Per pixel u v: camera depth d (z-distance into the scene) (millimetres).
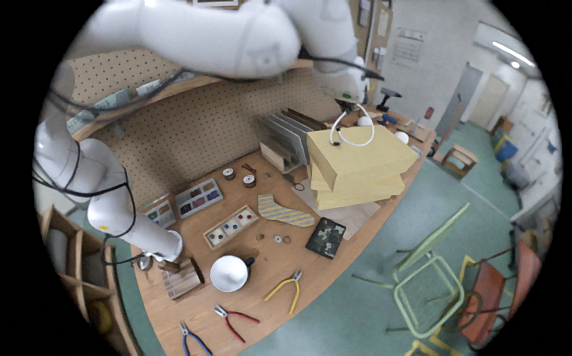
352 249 444
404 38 1381
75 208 1138
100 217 179
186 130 500
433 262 729
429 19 1000
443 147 2440
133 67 261
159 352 441
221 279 353
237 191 606
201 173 652
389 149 432
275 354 617
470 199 1521
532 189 1081
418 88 1653
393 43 1528
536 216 647
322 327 769
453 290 568
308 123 625
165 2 60
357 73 215
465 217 1333
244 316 292
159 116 402
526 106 1639
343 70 213
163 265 298
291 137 589
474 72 1569
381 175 451
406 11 1117
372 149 428
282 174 678
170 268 319
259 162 733
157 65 308
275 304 328
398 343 603
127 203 262
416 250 463
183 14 71
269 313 309
